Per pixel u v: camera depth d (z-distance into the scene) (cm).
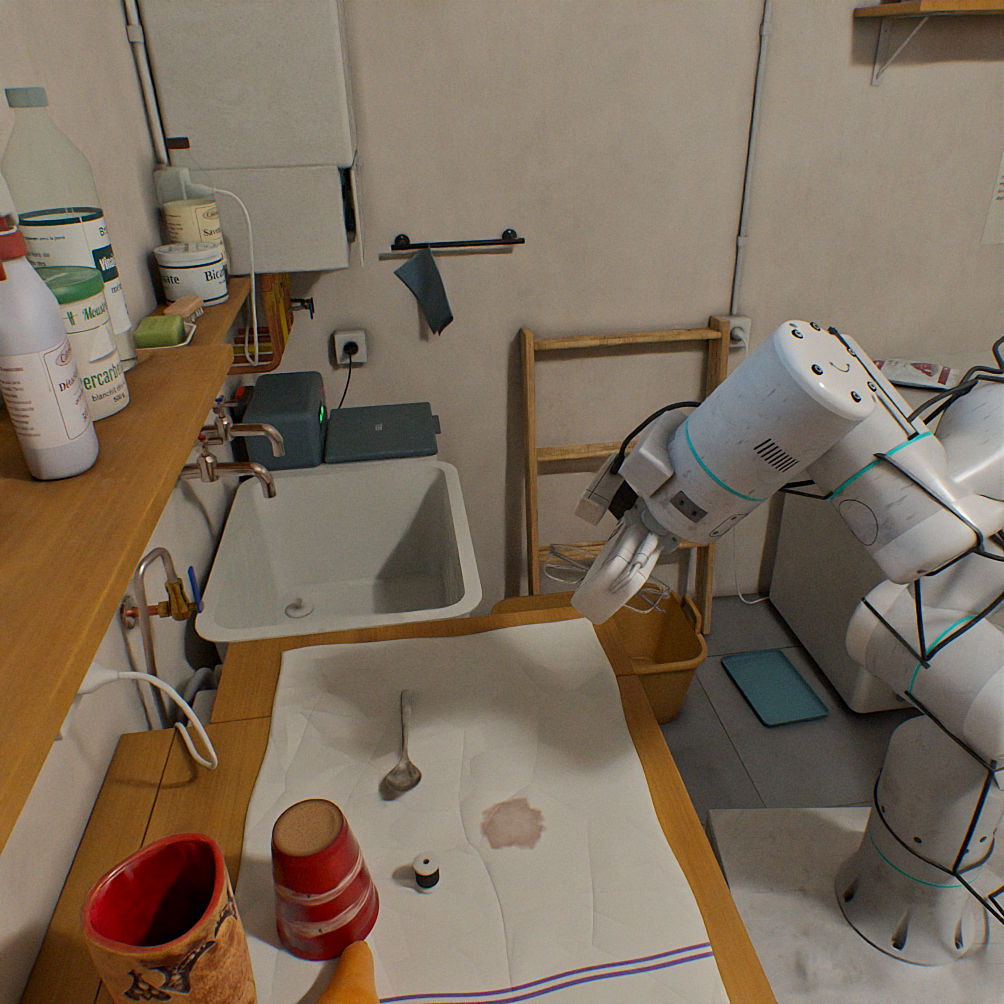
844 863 105.9
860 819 113.2
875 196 221.4
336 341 214.5
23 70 92.9
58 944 79.1
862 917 98.4
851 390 60.5
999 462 65.4
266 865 86.2
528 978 75.1
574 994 73.7
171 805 93.7
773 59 201.3
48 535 57.6
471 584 140.6
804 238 224.1
